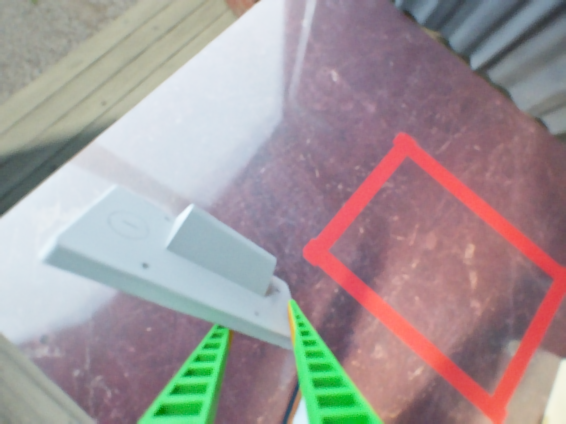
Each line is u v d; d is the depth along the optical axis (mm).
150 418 87
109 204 127
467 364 479
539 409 478
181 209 475
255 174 503
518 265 528
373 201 519
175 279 124
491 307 505
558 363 498
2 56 1317
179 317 441
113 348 421
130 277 106
